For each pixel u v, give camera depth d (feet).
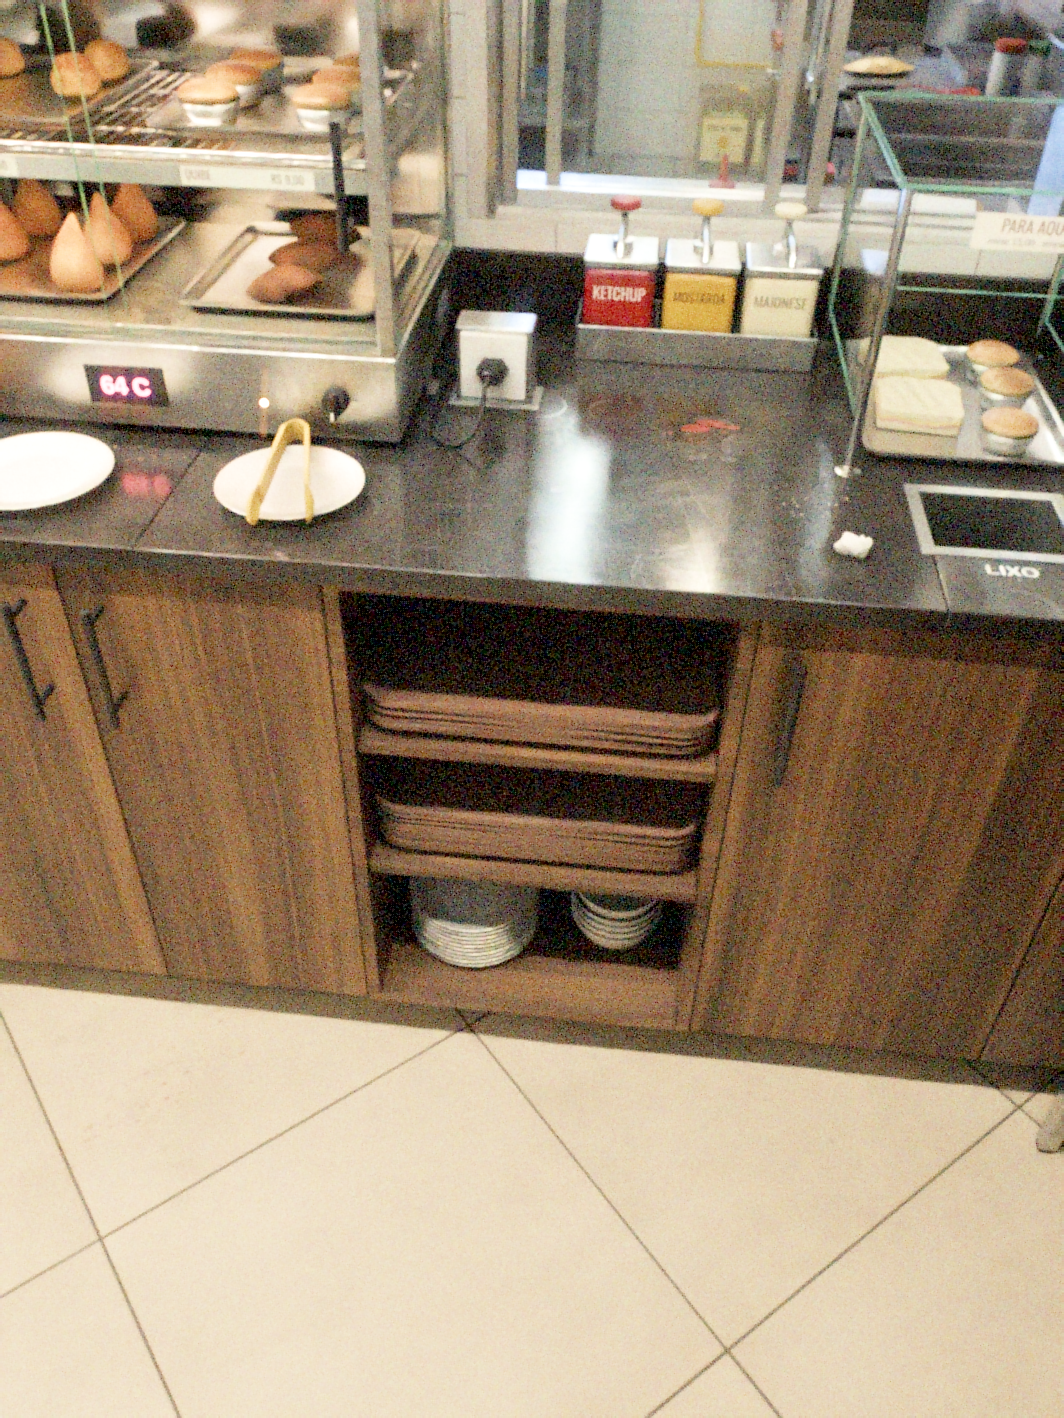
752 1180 5.497
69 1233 5.251
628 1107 5.778
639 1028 6.132
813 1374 4.848
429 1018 6.158
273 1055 5.971
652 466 4.683
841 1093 5.857
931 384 5.078
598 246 5.306
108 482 4.512
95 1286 5.073
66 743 4.906
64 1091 5.794
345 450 4.744
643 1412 4.728
